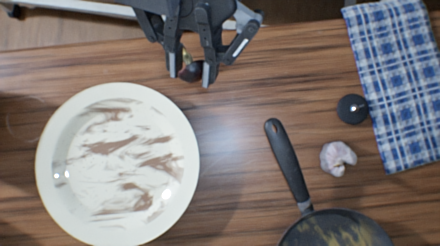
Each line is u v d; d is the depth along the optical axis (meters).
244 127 0.583
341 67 0.592
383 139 0.577
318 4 1.543
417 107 0.580
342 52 0.594
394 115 0.579
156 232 0.533
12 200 0.574
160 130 0.561
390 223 0.567
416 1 0.600
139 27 1.538
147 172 0.556
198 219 0.569
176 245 0.566
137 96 0.555
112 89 0.555
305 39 0.597
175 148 0.554
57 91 0.591
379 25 0.593
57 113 0.551
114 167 0.557
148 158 0.558
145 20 0.336
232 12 0.300
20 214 0.572
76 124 0.558
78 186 0.554
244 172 0.576
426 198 0.570
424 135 0.575
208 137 0.582
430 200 0.570
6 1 1.356
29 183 0.577
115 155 0.559
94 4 1.333
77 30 1.539
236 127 0.583
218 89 0.590
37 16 1.546
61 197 0.542
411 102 0.581
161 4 0.205
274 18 1.538
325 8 1.541
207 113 0.586
